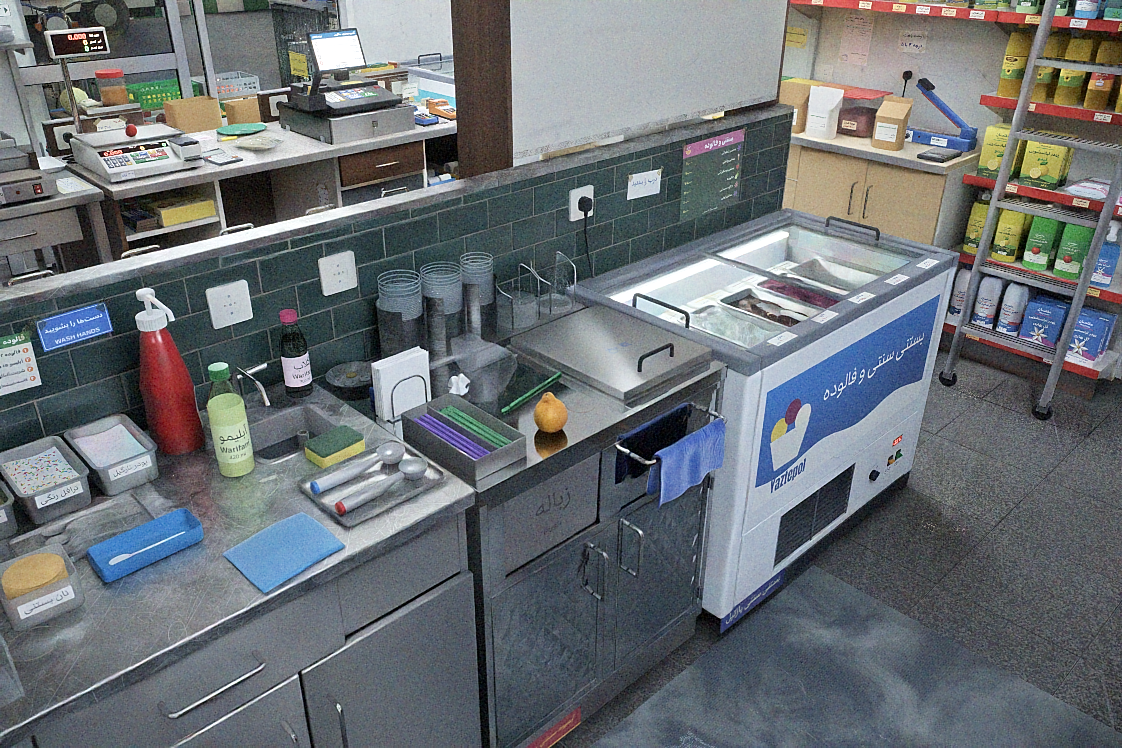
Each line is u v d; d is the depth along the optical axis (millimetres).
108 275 1649
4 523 1467
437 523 1569
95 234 3207
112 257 3265
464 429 1773
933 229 3809
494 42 2195
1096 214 3714
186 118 4067
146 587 1378
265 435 1823
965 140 3826
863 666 2411
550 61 2285
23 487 1535
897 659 2433
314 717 1537
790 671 2394
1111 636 2521
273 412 1844
